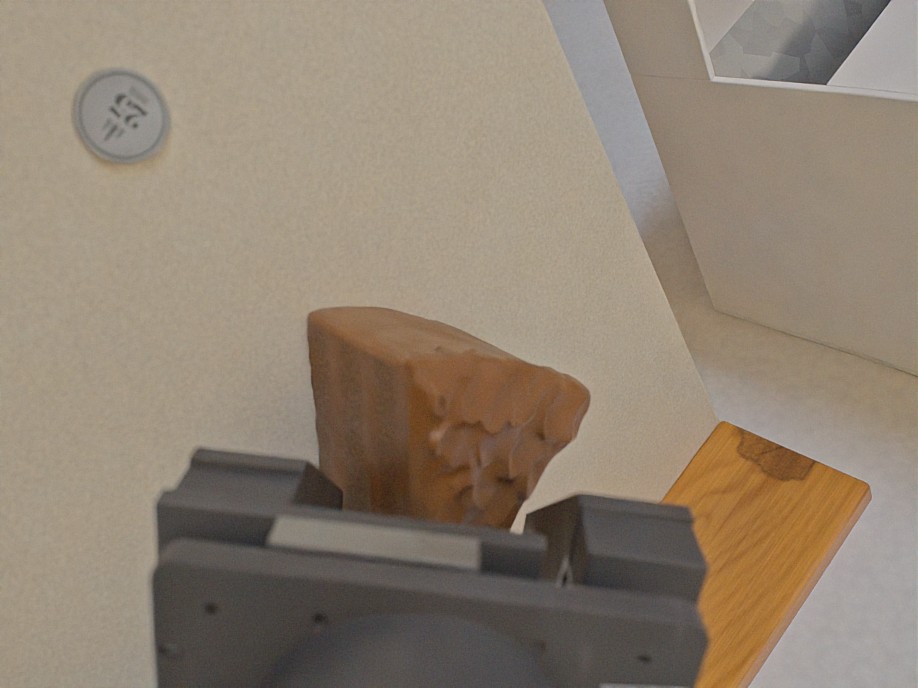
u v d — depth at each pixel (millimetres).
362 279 265
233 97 218
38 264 200
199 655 145
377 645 133
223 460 170
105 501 233
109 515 235
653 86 399
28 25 181
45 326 206
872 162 341
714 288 513
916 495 402
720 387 498
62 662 241
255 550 141
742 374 496
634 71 399
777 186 395
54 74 188
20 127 187
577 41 849
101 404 222
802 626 391
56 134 193
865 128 329
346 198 251
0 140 185
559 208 316
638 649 140
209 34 208
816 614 391
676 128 412
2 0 176
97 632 246
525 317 325
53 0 183
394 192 262
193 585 139
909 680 354
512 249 307
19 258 197
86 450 224
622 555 158
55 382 212
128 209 210
